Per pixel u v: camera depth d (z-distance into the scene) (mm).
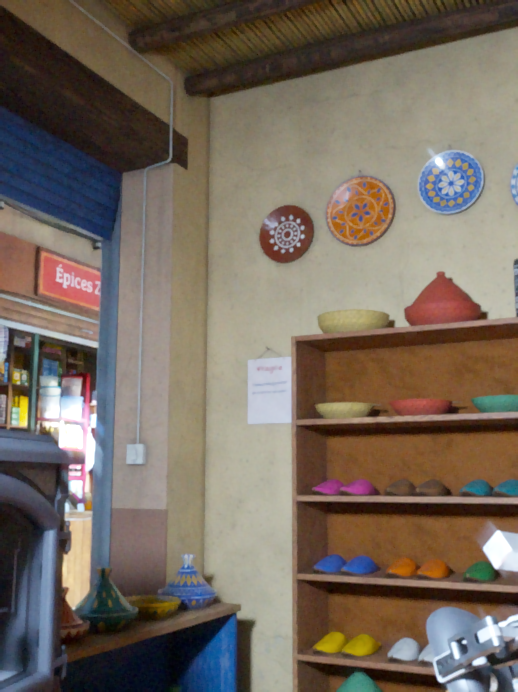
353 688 2844
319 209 3448
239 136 3691
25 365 10682
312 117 3533
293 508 2959
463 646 721
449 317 2849
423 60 3335
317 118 3521
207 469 3501
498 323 2725
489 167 3139
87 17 2993
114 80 3118
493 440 2966
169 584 2912
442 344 3108
